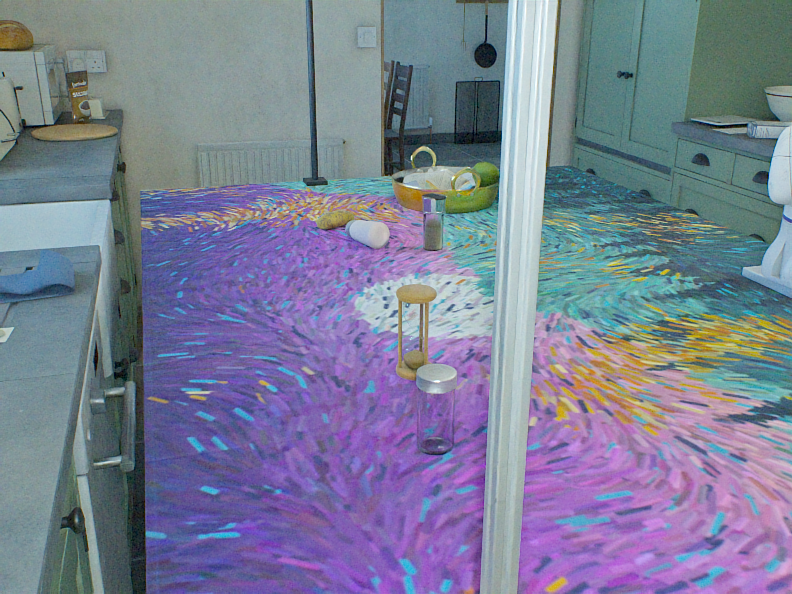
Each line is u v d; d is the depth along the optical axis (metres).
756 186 2.838
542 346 1.240
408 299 1.085
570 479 0.900
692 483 0.895
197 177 3.684
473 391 1.098
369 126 3.830
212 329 1.297
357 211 2.006
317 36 3.624
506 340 0.487
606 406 1.060
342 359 1.192
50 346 1.158
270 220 1.922
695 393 1.097
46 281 1.340
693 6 3.135
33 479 0.843
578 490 0.881
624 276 1.551
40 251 1.440
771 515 0.842
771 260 1.478
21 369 1.087
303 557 0.774
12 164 2.366
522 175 0.453
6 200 2.082
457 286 1.493
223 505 0.852
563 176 2.403
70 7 3.313
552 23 0.428
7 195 2.079
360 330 1.296
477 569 0.759
